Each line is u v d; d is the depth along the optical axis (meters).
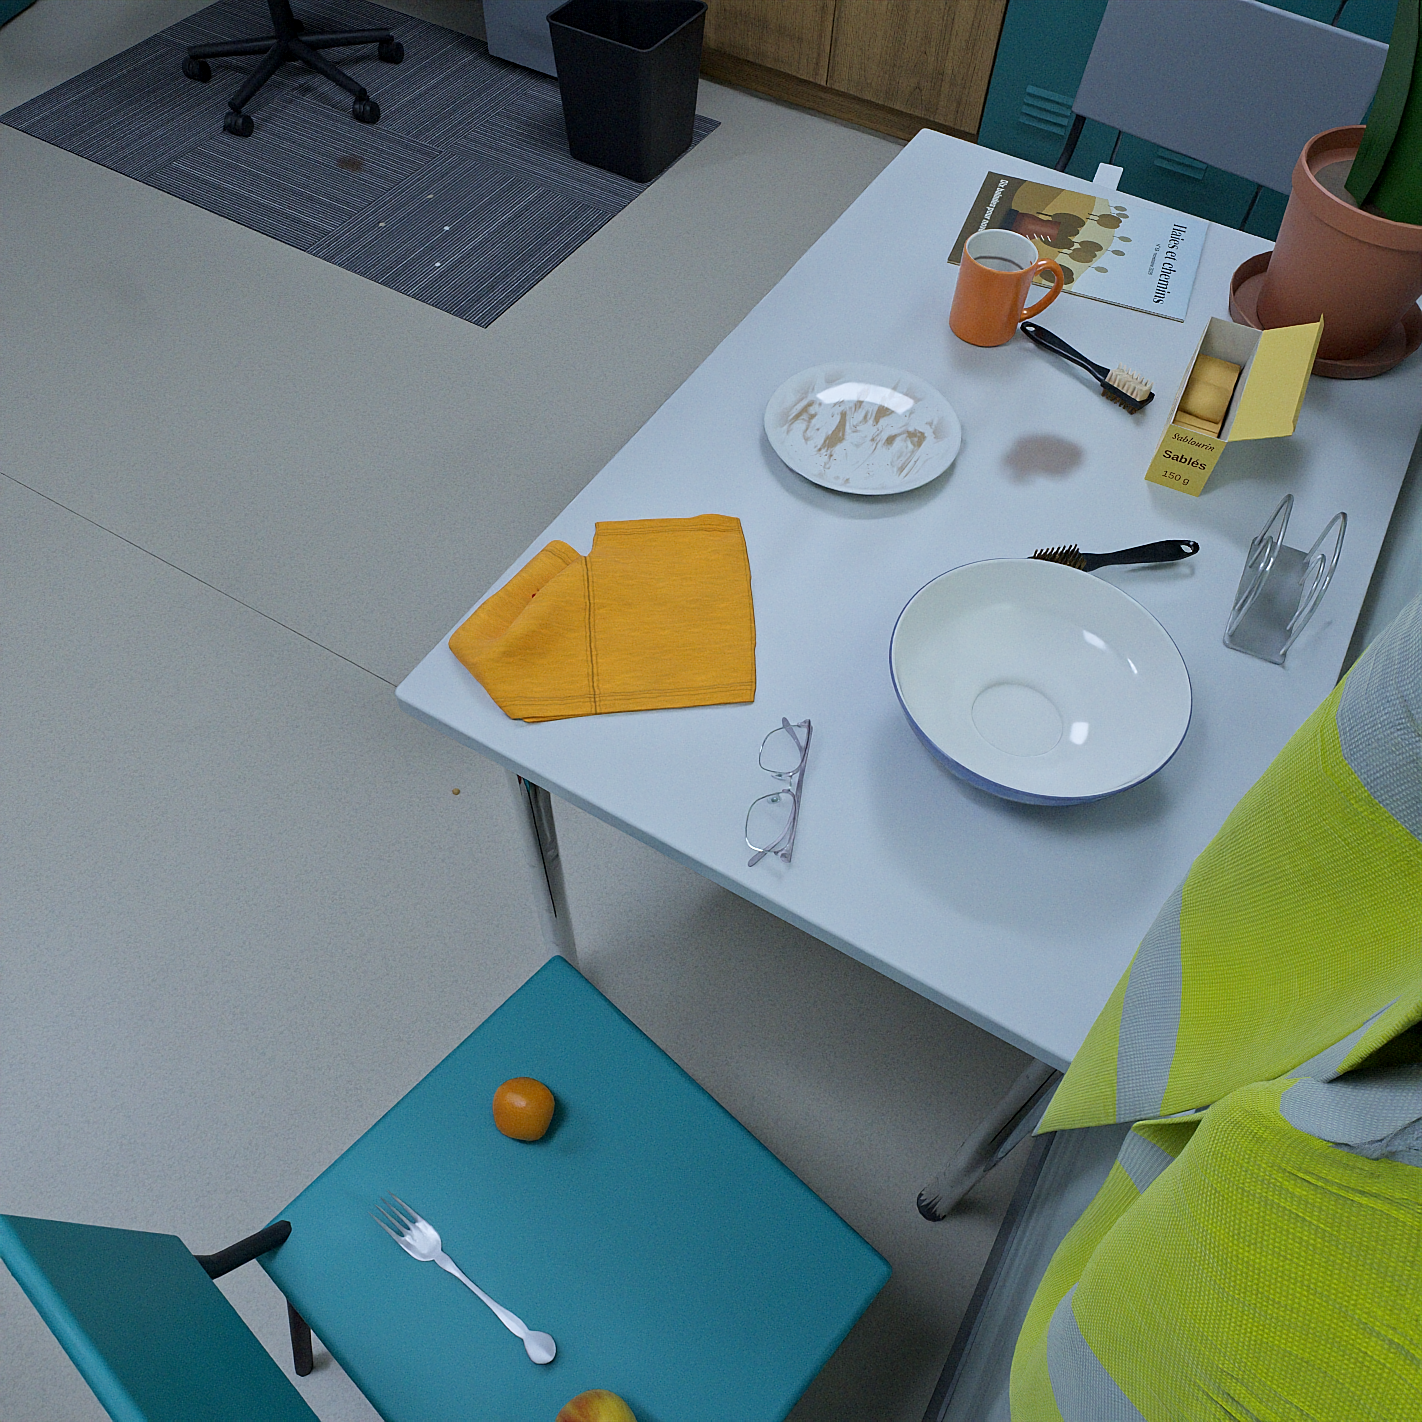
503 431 2.223
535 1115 1.000
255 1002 1.555
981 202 1.409
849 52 2.744
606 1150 1.026
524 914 1.644
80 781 1.742
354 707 1.839
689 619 1.010
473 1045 1.076
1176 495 1.130
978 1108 1.510
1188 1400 0.290
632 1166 1.019
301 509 2.085
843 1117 1.497
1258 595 1.053
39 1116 1.460
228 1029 1.533
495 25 2.923
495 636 0.987
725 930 1.641
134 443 2.166
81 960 1.580
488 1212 0.993
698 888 1.678
